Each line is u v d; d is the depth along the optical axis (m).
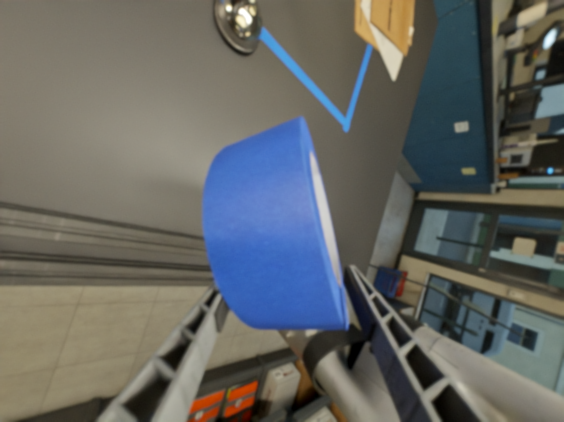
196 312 0.065
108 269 0.238
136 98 0.251
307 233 0.052
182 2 0.265
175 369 0.057
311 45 0.414
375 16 0.520
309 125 0.448
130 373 0.960
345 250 0.638
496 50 0.987
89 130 0.229
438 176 2.371
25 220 0.191
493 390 0.107
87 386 0.861
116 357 0.912
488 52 0.948
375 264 2.603
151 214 0.281
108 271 0.238
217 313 0.064
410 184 2.877
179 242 0.284
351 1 0.469
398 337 0.060
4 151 0.194
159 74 0.261
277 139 0.067
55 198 0.221
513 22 0.879
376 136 0.645
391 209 2.644
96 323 0.845
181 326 0.057
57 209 0.223
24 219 0.191
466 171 2.072
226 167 0.070
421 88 1.268
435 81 1.192
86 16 0.214
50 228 0.206
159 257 0.297
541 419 0.092
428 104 1.375
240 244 0.060
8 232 0.186
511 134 1.602
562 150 1.862
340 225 0.595
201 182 0.318
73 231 0.217
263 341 1.506
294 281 0.056
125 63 0.239
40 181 0.212
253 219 0.058
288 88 0.395
